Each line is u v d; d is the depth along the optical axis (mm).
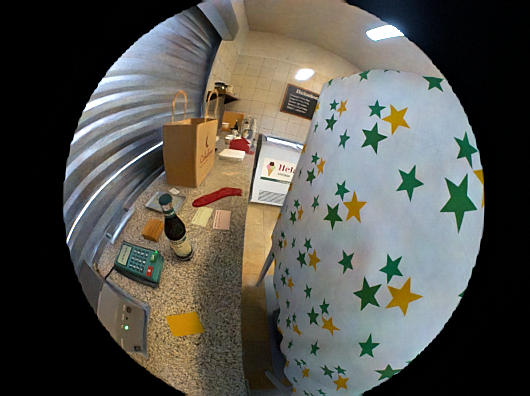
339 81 214
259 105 1664
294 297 334
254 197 1907
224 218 459
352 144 191
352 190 196
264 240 1554
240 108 1664
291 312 306
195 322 177
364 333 90
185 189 521
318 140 322
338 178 227
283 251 489
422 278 54
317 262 263
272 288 908
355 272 156
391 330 55
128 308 75
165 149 414
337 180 229
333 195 238
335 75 1325
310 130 388
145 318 112
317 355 130
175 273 253
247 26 615
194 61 412
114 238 191
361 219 173
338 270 201
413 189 92
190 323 169
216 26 225
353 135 187
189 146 430
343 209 213
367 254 147
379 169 144
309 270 286
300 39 906
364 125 160
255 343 638
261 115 1765
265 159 1585
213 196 526
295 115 1773
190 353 103
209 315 205
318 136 321
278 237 551
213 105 1182
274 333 610
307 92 1545
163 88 327
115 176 229
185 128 384
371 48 469
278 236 551
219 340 161
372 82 117
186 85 497
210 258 328
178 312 178
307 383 81
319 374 92
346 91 200
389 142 122
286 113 1768
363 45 499
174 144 411
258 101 1625
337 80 219
